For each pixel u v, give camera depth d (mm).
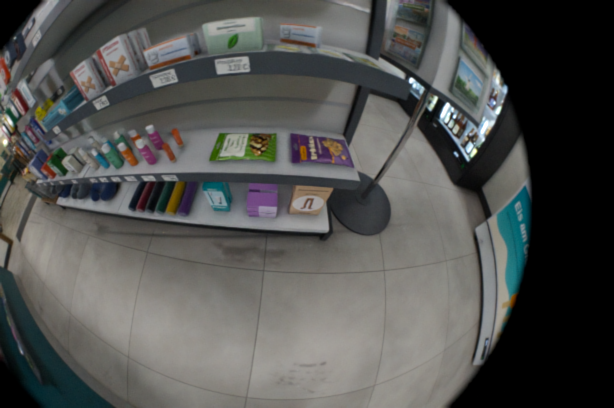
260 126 524
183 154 497
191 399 398
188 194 723
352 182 387
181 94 437
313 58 170
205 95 440
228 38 180
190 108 483
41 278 700
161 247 795
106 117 497
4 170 2388
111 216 932
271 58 183
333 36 234
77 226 929
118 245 820
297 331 549
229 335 568
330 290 615
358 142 1042
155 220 841
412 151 970
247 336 561
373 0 100
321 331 532
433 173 837
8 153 2477
